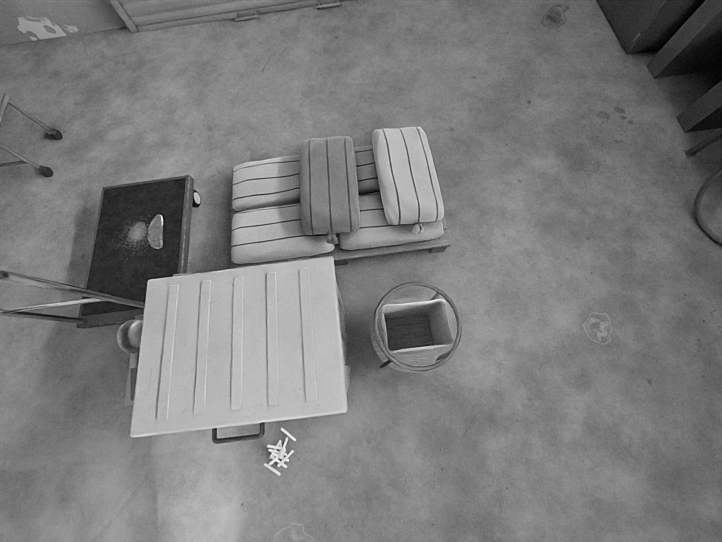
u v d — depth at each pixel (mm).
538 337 1353
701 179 1543
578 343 1334
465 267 1476
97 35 2207
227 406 855
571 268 1441
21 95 2059
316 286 950
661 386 1261
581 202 1545
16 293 1589
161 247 1423
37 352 1480
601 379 1283
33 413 1390
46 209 1746
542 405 1267
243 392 865
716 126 1609
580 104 1738
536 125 1712
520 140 1687
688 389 1251
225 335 920
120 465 1298
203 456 1288
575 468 1190
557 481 1180
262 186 1468
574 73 1812
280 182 1475
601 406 1252
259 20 2144
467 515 1165
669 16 1634
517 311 1394
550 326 1364
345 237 1367
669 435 1204
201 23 2174
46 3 2032
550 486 1177
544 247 1483
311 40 2046
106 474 1290
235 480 1252
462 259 1490
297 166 1494
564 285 1418
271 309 931
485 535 1142
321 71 1950
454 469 1215
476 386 1306
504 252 1488
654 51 1825
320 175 1335
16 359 1476
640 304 1369
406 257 1512
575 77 1802
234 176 1513
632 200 1531
